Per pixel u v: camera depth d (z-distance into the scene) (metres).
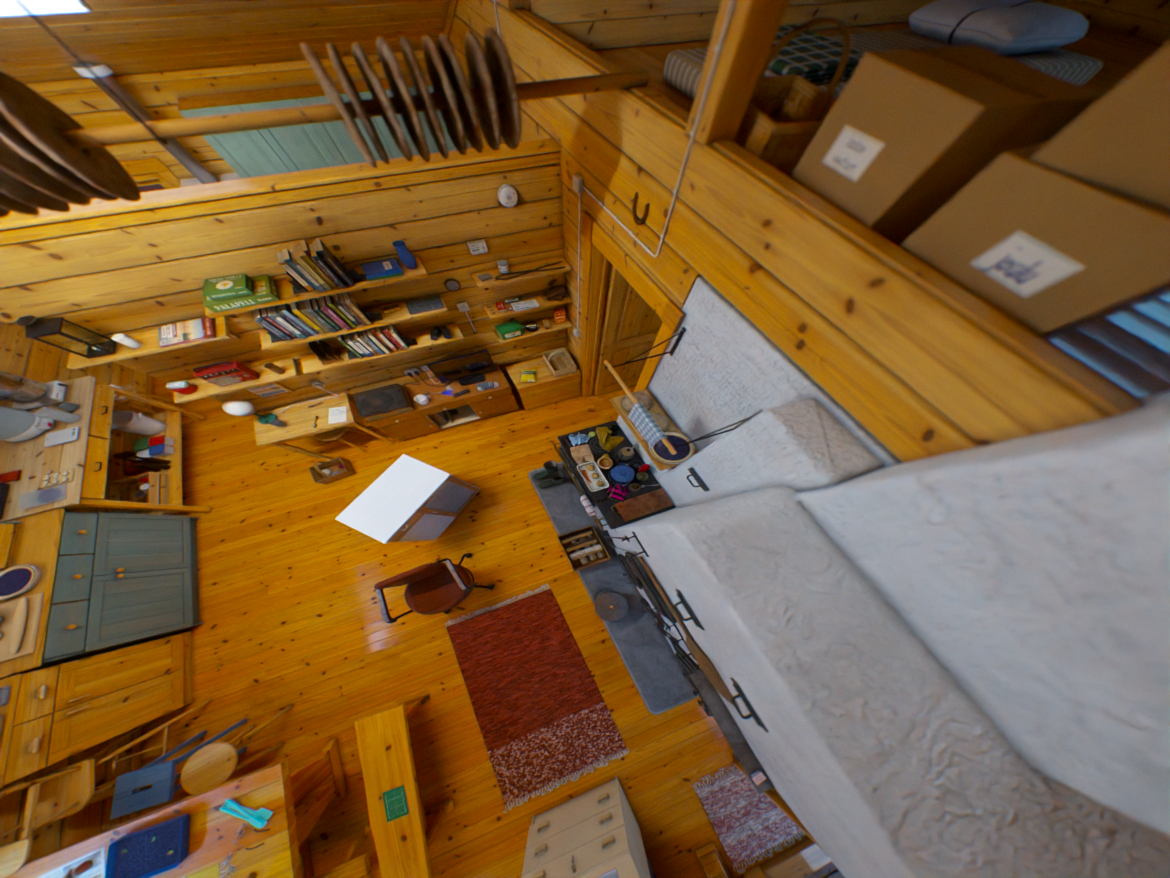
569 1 1.397
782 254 0.818
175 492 2.778
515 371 3.060
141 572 2.337
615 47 1.580
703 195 0.944
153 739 2.235
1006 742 0.666
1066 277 0.566
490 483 3.106
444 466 3.176
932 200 0.715
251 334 1.934
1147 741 0.468
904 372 0.702
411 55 0.792
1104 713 0.499
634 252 1.391
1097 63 1.340
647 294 1.428
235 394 2.352
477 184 1.560
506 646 2.508
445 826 2.070
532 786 2.156
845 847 0.867
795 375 0.958
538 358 3.135
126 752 2.151
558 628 2.568
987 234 0.614
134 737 2.206
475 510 2.987
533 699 2.364
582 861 1.688
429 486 2.190
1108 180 0.496
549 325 2.572
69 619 1.926
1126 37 1.808
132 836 1.531
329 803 2.108
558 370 2.930
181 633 2.438
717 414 1.416
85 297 1.485
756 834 2.073
